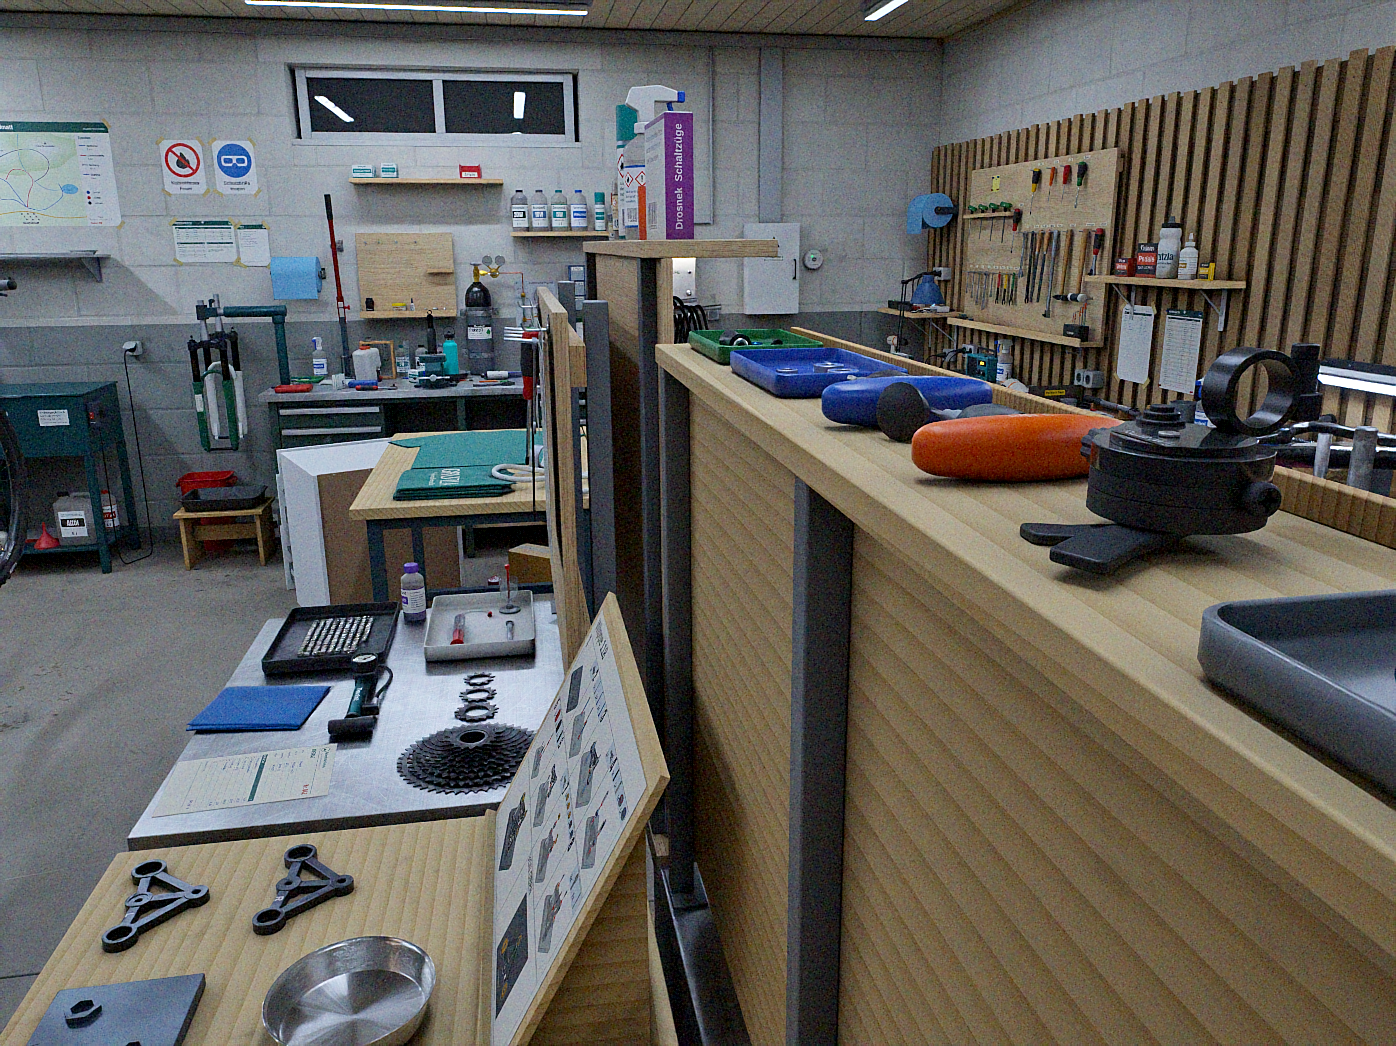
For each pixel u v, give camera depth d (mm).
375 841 1242
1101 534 317
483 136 5605
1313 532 350
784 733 686
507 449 3790
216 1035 938
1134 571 310
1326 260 3090
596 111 5561
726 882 933
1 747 3394
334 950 995
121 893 1145
